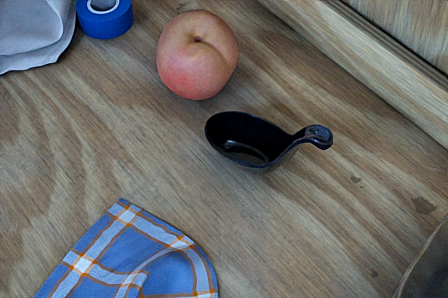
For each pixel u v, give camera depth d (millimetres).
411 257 588
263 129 647
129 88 717
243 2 794
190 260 580
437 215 612
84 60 745
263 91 709
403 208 618
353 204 622
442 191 627
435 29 620
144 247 599
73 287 578
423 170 642
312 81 715
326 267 584
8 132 686
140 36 765
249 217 617
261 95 706
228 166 652
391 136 668
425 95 641
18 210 629
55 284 580
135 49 752
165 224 613
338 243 598
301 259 590
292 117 686
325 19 707
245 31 764
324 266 585
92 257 595
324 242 599
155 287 572
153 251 592
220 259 592
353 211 617
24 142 678
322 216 615
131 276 561
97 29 753
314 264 586
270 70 727
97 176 650
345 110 690
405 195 626
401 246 594
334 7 692
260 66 731
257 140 655
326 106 694
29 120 695
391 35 671
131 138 676
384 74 674
